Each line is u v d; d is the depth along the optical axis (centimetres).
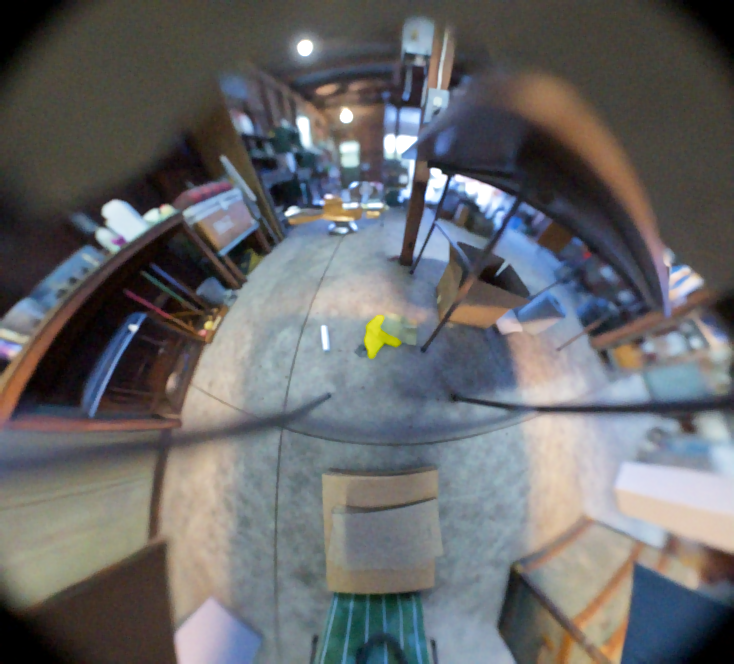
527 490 24.2
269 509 26.5
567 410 8.0
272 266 108.5
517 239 201.9
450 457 41.3
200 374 55.8
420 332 71.7
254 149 64.4
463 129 5.9
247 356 64.4
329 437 47.7
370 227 142.3
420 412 52.8
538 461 30.3
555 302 50.4
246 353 65.3
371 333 66.7
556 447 30.6
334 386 58.9
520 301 40.5
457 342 68.6
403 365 63.5
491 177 15.4
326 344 65.6
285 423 14.2
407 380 60.0
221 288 83.1
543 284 108.7
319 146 189.0
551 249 48.4
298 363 63.7
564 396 44.1
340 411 53.5
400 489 31.7
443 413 51.7
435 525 21.7
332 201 98.8
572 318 80.5
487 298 49.6
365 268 97.8
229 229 64.5
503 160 9.6
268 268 107.5
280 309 80.7
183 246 47.4
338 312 78.2
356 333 71.7
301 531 23.1
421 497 29.3
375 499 29.8
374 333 66.9
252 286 95.7
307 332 72.2
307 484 35.9
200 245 48.0
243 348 66.9
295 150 106.2
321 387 58.5
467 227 164.3
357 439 47.7
